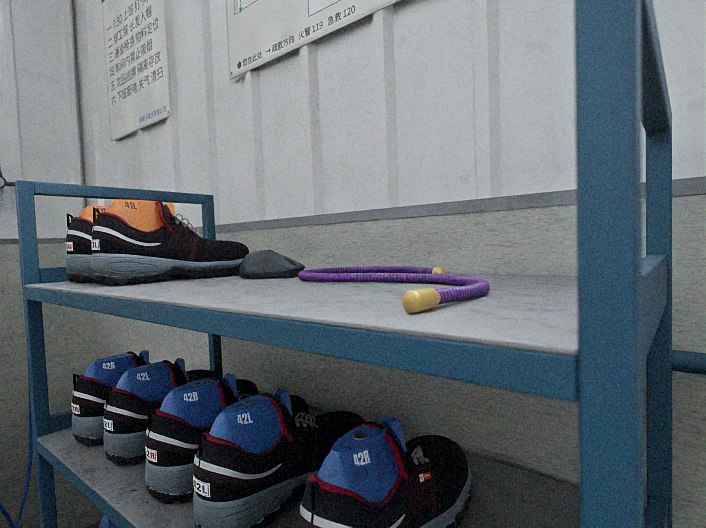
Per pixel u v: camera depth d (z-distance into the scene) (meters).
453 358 0.246
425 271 0.655
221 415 0.527
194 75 1.229
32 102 1.637
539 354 0.216
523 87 0.656
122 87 1.478
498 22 0.674
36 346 0.816
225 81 1.137
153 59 1.330
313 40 0.900
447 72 0.734
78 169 1.745
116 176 1.560
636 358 0.190
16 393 1.585
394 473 0.454
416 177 0.785
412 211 0.773
